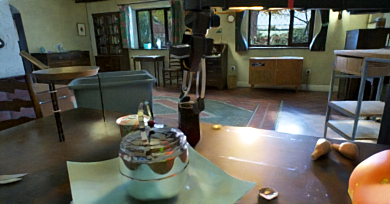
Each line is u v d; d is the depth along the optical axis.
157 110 3.803
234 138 0.826
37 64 0.921
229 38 5.365
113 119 1.064
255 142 0.789
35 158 0.716
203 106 0.715
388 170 0.282
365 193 0.282
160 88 5.603
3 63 1.569
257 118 3.296
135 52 6.476
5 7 1.553
